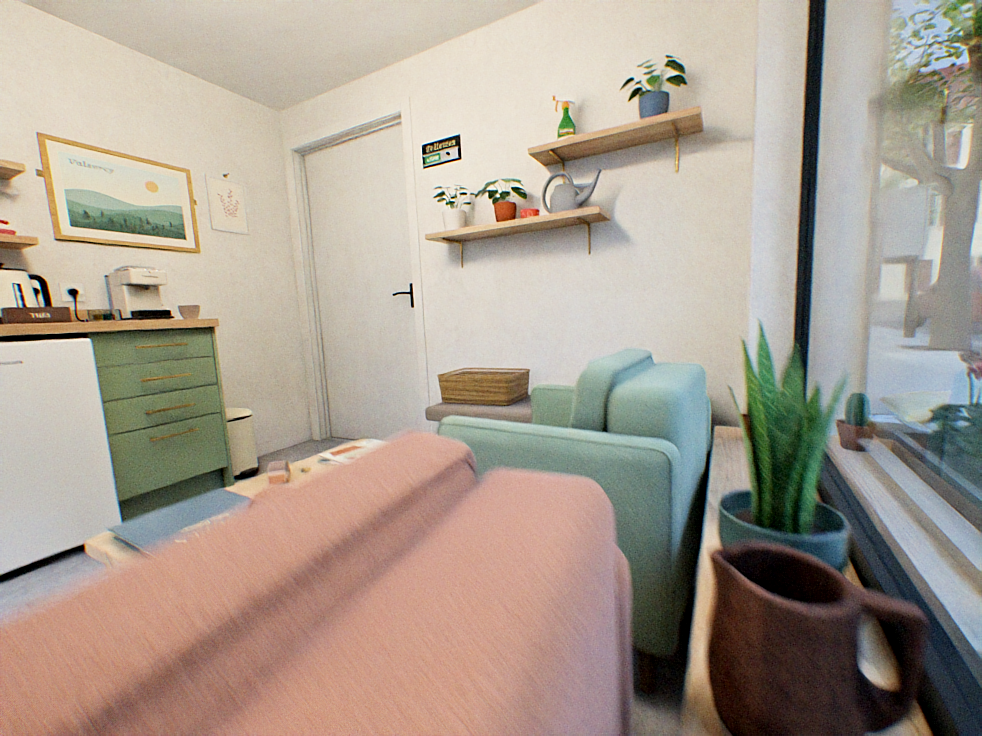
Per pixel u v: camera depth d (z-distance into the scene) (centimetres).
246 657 20.7
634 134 175.6
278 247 293.7
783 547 43.9
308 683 20.2
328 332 309.0
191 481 212.5
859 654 36.3
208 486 219.5
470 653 21.5
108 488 175.5
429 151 238.8
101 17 196.5
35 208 190.5
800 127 133.6
